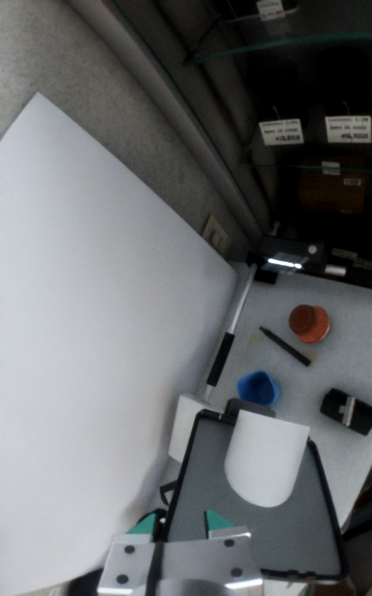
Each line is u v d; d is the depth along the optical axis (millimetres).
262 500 197
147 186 399
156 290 461
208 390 523
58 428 361
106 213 357
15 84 223
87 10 229
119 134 356
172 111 391
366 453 408
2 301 276
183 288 512
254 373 476
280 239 438
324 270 439
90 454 415
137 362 460
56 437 360
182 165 479
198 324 571
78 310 357
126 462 488
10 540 307
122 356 432
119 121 348
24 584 326
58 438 363
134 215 394
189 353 568
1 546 294
